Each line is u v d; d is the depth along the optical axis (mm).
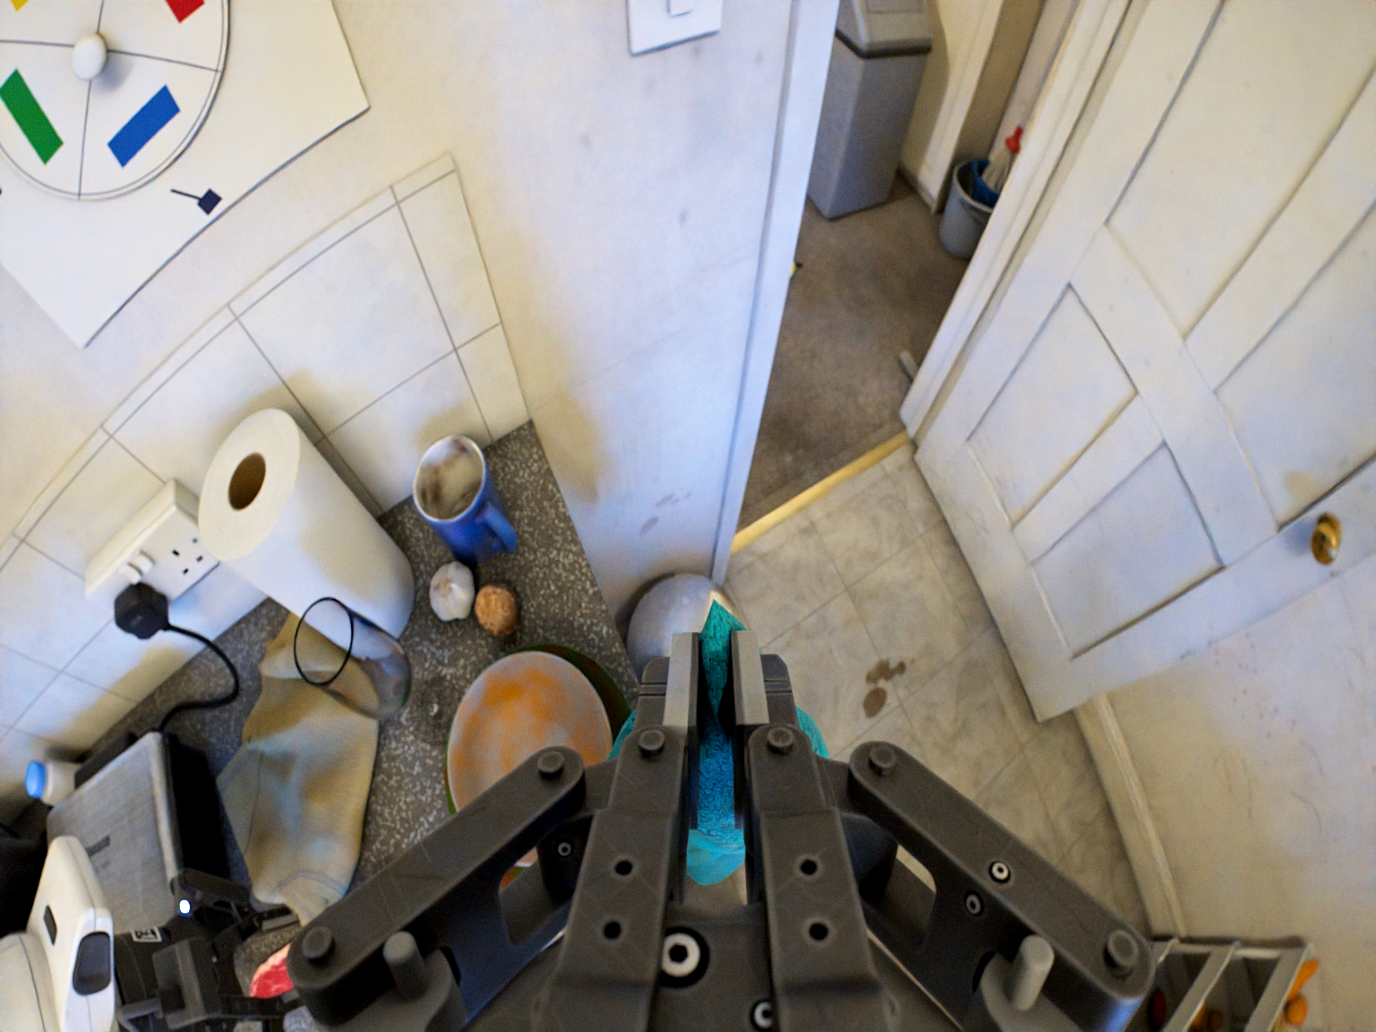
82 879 183
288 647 523
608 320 584
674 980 63
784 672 126
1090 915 55
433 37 280
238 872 514
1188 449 675
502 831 86
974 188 1669
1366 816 420
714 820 154
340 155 308
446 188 368
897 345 1715
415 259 401
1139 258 654
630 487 893
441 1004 69
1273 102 290
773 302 669
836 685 1435
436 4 263
